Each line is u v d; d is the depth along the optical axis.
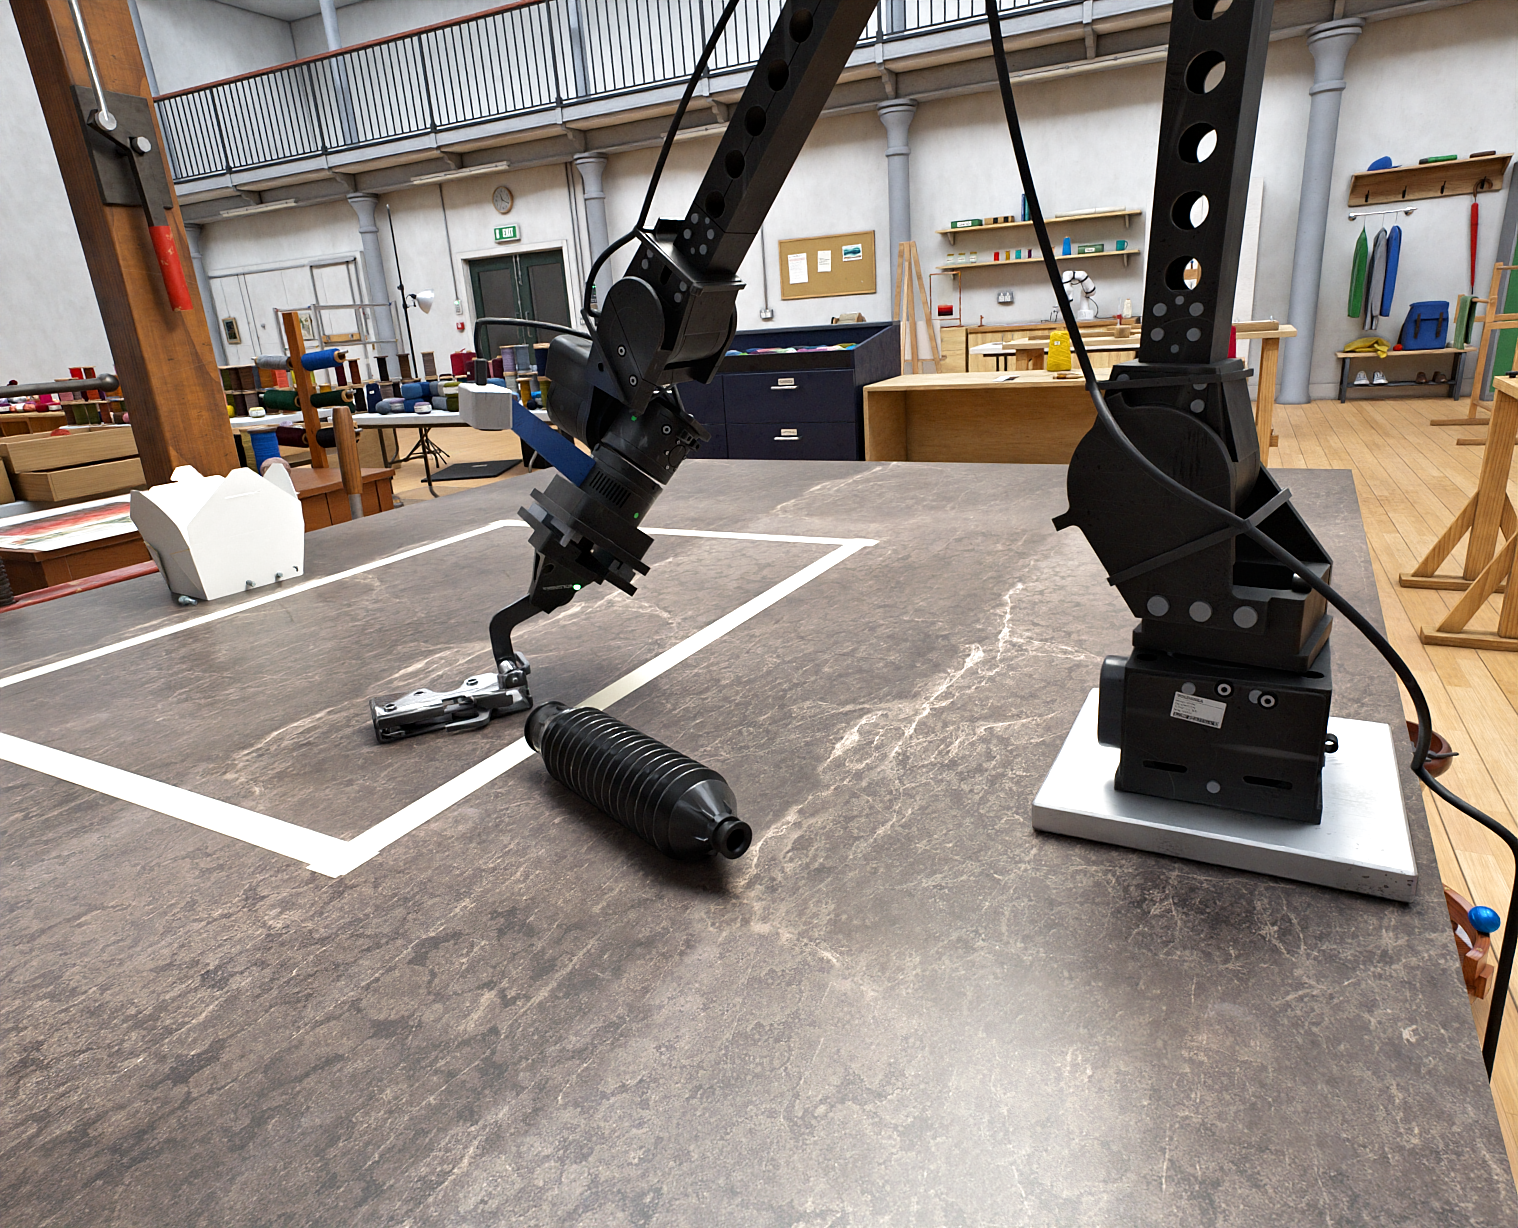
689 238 0.598
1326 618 0.470
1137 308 9.048
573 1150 0.312
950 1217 0.280
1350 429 6.917
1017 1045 0.341
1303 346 8.278
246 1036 0.375
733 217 0.575
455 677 0.749
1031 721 0.596
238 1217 0.298
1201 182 0.414
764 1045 0.350
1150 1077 0.323
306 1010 0.387
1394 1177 0.283
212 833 0.535
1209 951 0.381
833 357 3.882
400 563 1.139
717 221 0.582
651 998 0.379
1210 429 0.421
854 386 3.871
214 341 14.464
